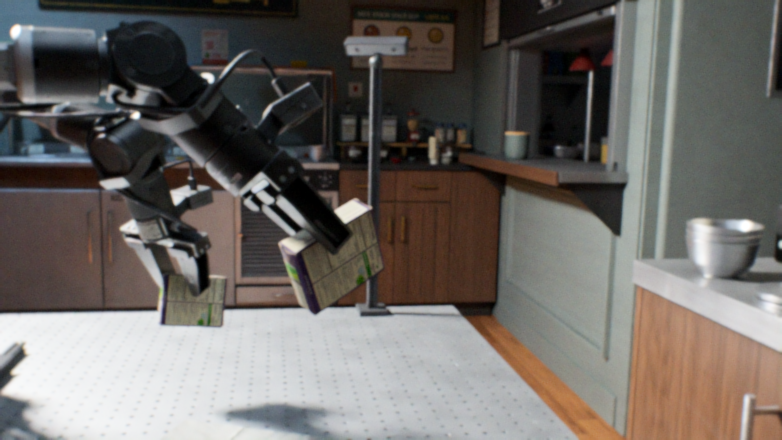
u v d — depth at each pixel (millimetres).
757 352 888
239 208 3758
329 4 4396
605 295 2672
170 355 1185
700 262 1046
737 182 2433
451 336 1323
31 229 3603
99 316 1402
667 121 2376
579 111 4743
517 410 991
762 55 2382
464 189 3935
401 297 3965
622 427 2576
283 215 652
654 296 1131
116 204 3651
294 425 927
